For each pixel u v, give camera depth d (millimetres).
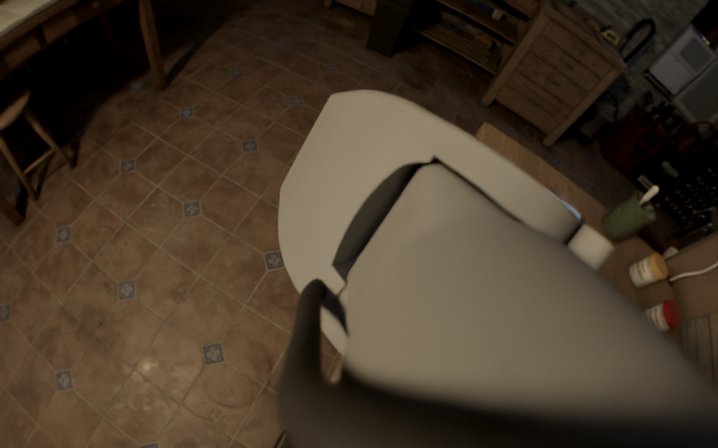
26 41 714
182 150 1439
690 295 483
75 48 1633
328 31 2216
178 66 1711
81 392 875
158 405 941
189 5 2080
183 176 1377
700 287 463
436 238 62
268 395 1055
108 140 1370
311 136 146
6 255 987
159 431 900
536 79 1842
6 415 727
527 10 1732
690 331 448
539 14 1520
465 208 69
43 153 1245
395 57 2229
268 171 1490
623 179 2377
